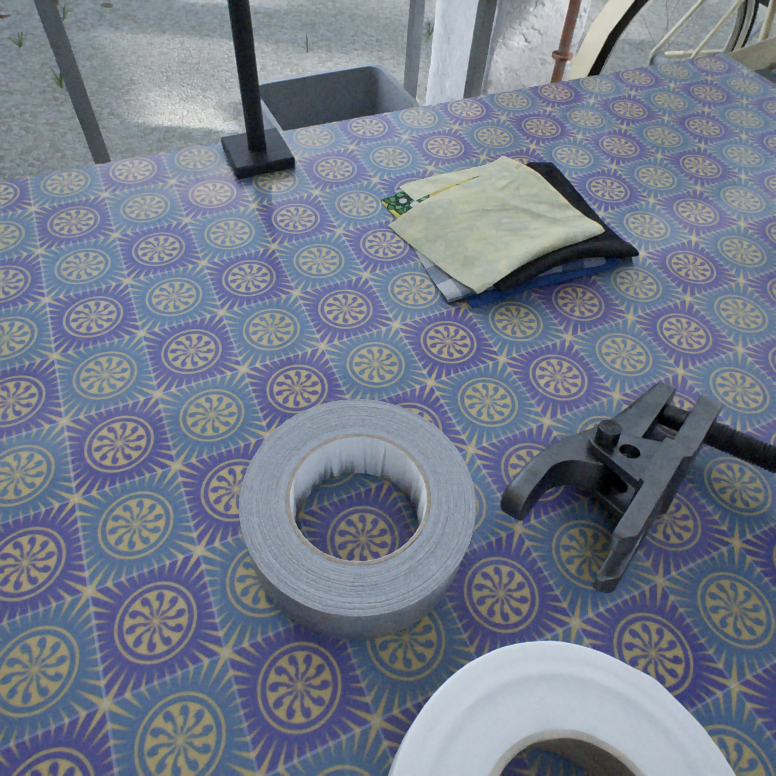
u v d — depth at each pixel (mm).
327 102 1633
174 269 498
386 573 306
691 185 615
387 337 464
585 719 262
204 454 393
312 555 309
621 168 627
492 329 476
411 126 655
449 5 1590
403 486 378
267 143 598
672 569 362
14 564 343
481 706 263
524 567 358
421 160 616
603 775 278
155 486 377
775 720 315
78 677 309
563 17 1519
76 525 359
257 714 303
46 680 308
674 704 268
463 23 1560
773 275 535
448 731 256
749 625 344
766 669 330
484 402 431
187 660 317
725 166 640
